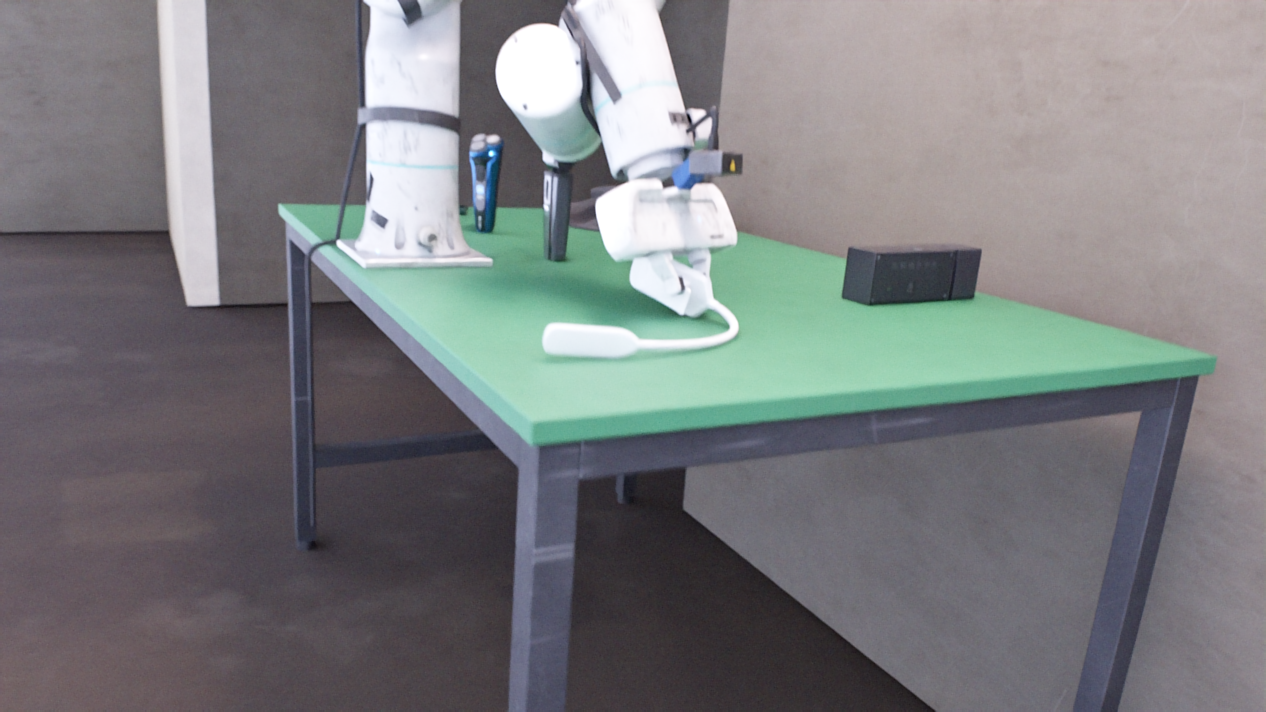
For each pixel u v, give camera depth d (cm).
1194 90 112.1
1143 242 119.7
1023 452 138.8
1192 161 113.0
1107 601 114.7
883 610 168.2
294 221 169.2
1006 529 142.5
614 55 103.9
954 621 153.1
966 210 145.7
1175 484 117.7
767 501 198.0
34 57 539.2
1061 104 129.3
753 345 97.5
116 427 265.3
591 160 463.2
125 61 559.3
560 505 74.9
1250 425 108.6
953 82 146.4
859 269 121.8
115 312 391.0
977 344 103.7
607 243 100.7
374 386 315.1
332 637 171.0
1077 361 98.8
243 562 195.6
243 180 400.7
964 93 144.6
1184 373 103.3
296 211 176.9
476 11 421.9
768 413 80.1
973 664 150.0
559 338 86.9
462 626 176.6
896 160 158.4
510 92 105.8
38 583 182.3
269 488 231.7
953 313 119.7
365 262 125.6
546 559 75.7
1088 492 129.3
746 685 163.9
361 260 126.8
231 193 400.1
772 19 186.7
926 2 150.3
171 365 324.7
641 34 104.1
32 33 535.6
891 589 165.9
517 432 73.4
